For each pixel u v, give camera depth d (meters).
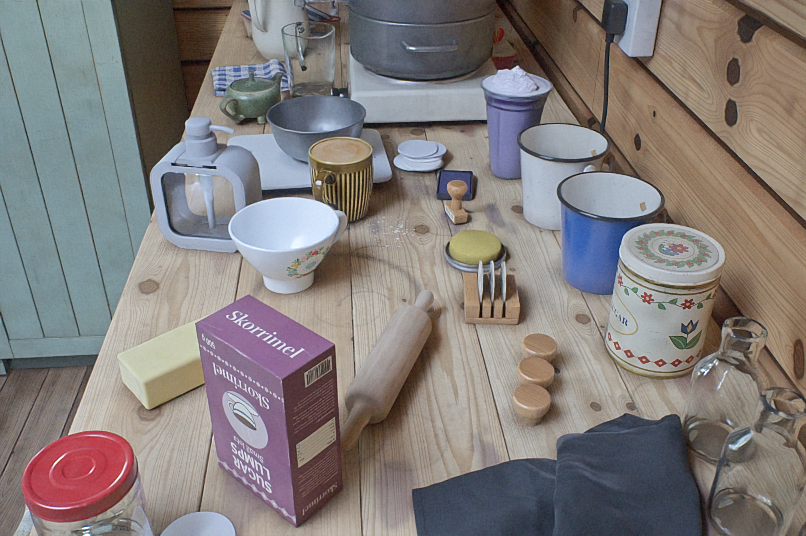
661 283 0.720
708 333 0.835
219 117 1.335
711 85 0.881
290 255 0.835
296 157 1.113
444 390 0.760
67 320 1.923
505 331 0.838
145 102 1.764
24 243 1.805
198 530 0.617
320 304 0.880
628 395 0.754
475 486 0.648
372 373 0.716
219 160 0.918
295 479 0.598
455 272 0.934
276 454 0.594
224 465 0.668
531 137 1.036
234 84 1.305
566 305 0.878
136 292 0.899
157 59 1.897
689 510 0.622
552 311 0.868
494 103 1.073
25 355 1.964
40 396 1.945
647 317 0.744
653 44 1.030
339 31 1.754
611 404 0.744
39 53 1.585
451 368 0.788
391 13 1.209
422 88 1.263
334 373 0.588
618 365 0.792
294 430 0.575
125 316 0.861
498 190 1.111
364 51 1.274
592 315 0.865
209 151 0.921
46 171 1.718
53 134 1.675
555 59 1.513
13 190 1.735
